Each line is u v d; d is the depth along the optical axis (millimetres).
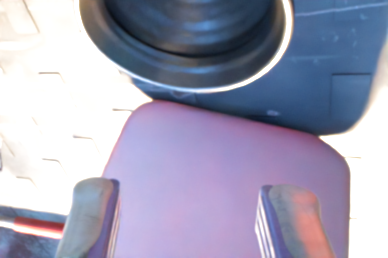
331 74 409
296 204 142
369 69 396
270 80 432
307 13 373
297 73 418
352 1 356
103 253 135
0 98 579
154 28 365
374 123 437
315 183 434
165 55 359
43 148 637
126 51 359
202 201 431
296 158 445
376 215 534
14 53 508
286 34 292
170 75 359
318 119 451
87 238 138
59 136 603
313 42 391
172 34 365
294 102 444
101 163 619
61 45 477
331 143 470
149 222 426
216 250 414
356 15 363
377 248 580
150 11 363
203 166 445
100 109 535
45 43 482
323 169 439
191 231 421
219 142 455
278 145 451
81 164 638
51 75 515
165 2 363
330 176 436
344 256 408
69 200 730
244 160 446
